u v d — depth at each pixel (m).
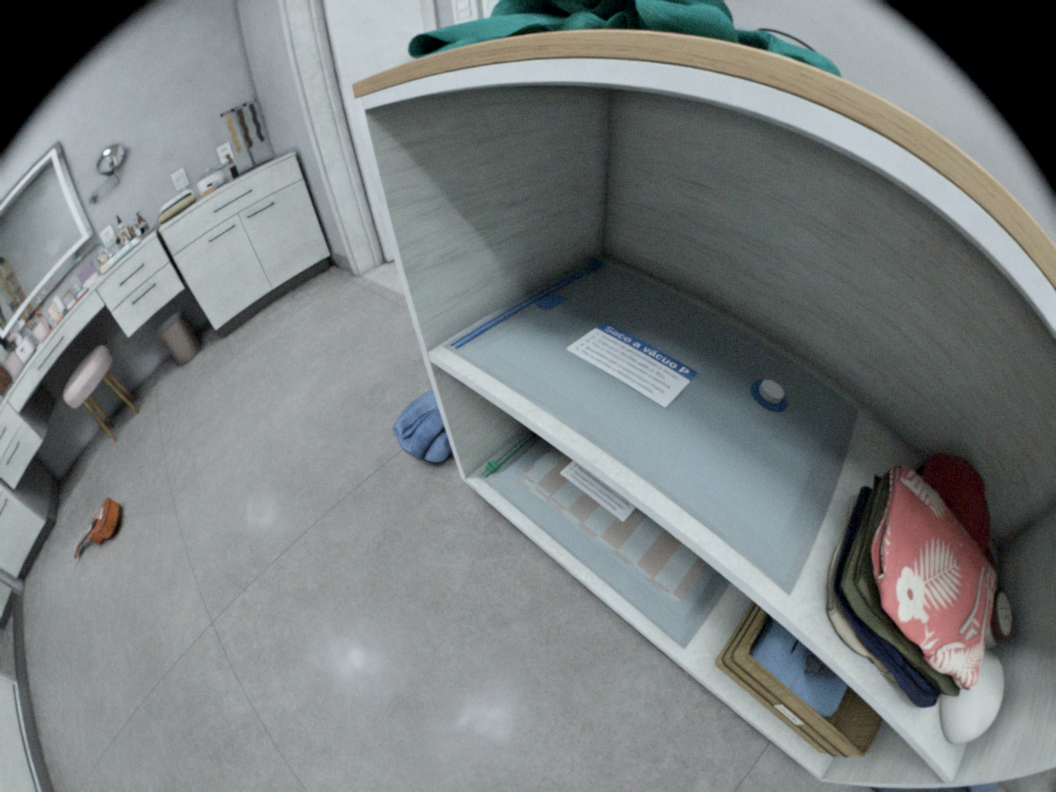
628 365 0.514
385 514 0.969
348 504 0.991
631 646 0.772
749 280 0.515
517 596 0.846
